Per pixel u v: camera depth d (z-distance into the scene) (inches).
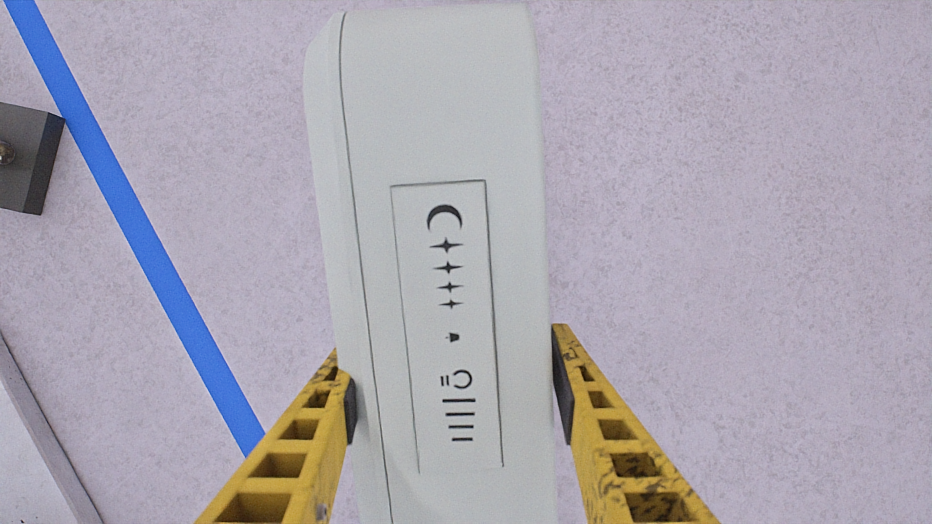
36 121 12.94
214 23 13.70
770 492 13.17
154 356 13.27
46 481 12.46
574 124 13.61
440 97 4.32
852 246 13.49
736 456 13.21
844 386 13.31
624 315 13.37
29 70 13.62
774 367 13.33
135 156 13.52
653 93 13.66
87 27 13.68
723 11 13.78
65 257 13.38
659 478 3.80
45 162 13.19
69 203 13.45
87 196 13.46
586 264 13.43
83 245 13.40
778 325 13.38
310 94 4.44
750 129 13.63
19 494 12.44
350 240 4.54
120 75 13.62
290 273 13.39
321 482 3.89
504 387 4.89
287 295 13.36
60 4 13.71
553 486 5.14
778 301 13.41
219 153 13.53
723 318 13.38
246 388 13.24
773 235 13.49
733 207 13.52
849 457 13.22
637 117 13.63
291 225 13.45
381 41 4.35
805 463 13.21
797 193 13.55
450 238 4.52
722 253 13.46
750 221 13.51
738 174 13.57
